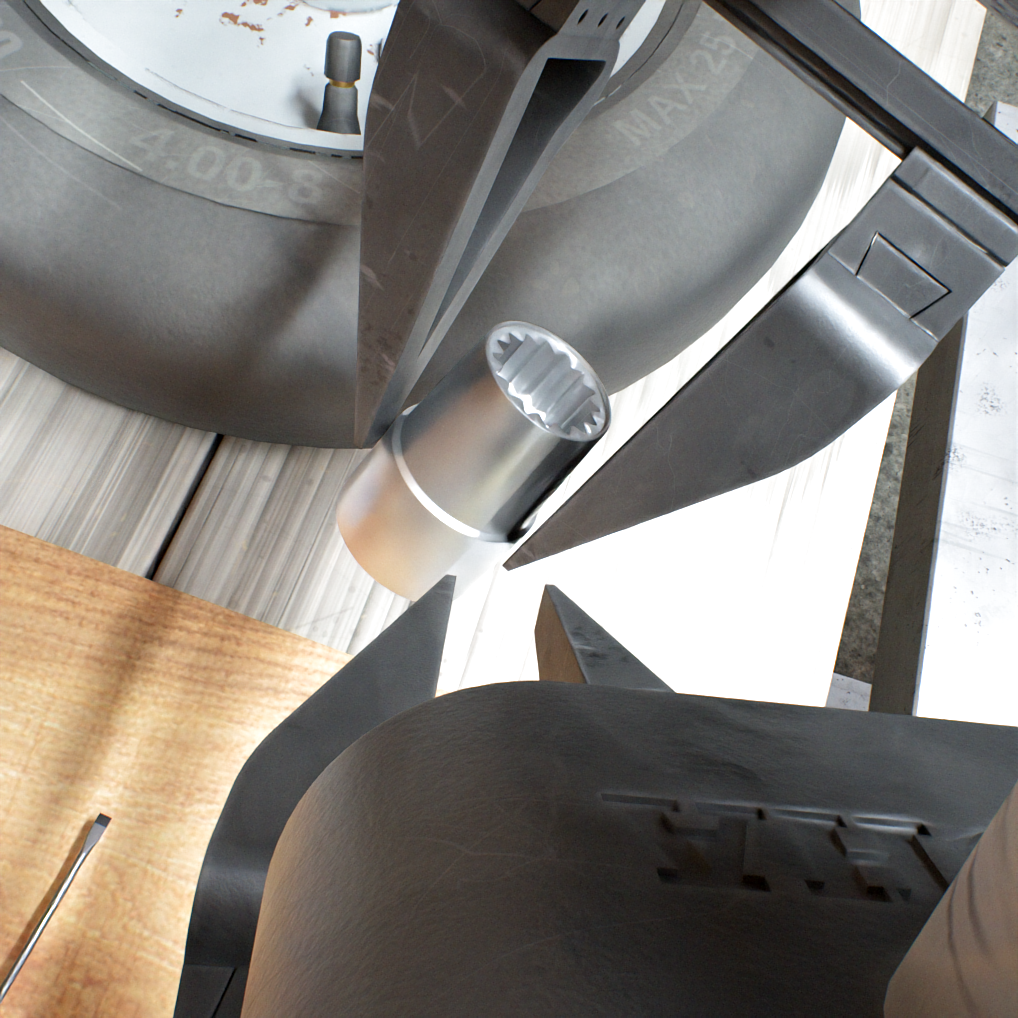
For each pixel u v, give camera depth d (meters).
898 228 0.179
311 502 0.456
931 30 0.602
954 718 0.524
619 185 0.420
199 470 0.456
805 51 0.180
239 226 0.390
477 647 0.444
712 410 0.193
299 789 0.143
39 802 0.398
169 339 0.393
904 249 0.180
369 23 0.480
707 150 0.434
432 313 0.217
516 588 0.456
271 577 0.442
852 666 1.451
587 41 0.201
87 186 0.387
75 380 0.425
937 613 0.542
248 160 0.399
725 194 0.434
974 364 0.598
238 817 0.137
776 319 0.181
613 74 0.452
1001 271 0.177
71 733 0.408
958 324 0.614
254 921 0.130
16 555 0.428
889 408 0.514
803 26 0.177
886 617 0.591
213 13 0.471
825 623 0.471
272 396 0.405
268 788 0.142
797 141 0.454
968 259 0.178
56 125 0.391
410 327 0.211
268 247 0.390
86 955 0.383
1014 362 0.602
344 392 0.404
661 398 0.498
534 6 0.185
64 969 0.381
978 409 0.588
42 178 0.387
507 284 0.404
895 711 0.547
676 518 0.478
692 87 0.441
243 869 0.131
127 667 0.419
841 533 0.487
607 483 0.209
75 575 0.429
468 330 0.403
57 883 0.390
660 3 0.469
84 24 0.423
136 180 0.389
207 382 0.402
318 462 0.462
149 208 0.388
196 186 0.391
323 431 0.422
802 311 0.179
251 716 0.420
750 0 0.178
